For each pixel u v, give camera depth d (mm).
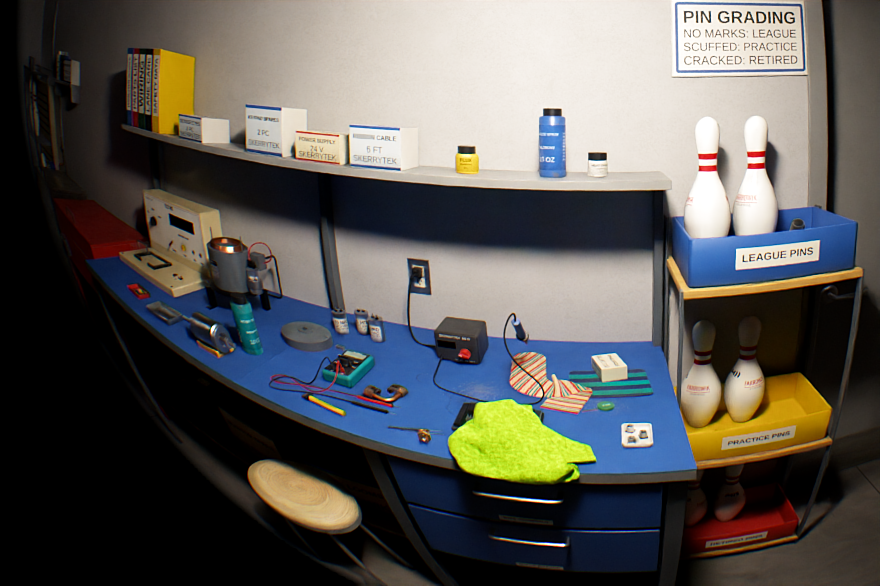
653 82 1482
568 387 1031
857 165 1564
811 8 1522
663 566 623
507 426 727
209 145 1153
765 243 1102
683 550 915
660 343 1318
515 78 1466
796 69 1499
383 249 1366
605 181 1203
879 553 635
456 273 1369
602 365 1109
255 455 786
